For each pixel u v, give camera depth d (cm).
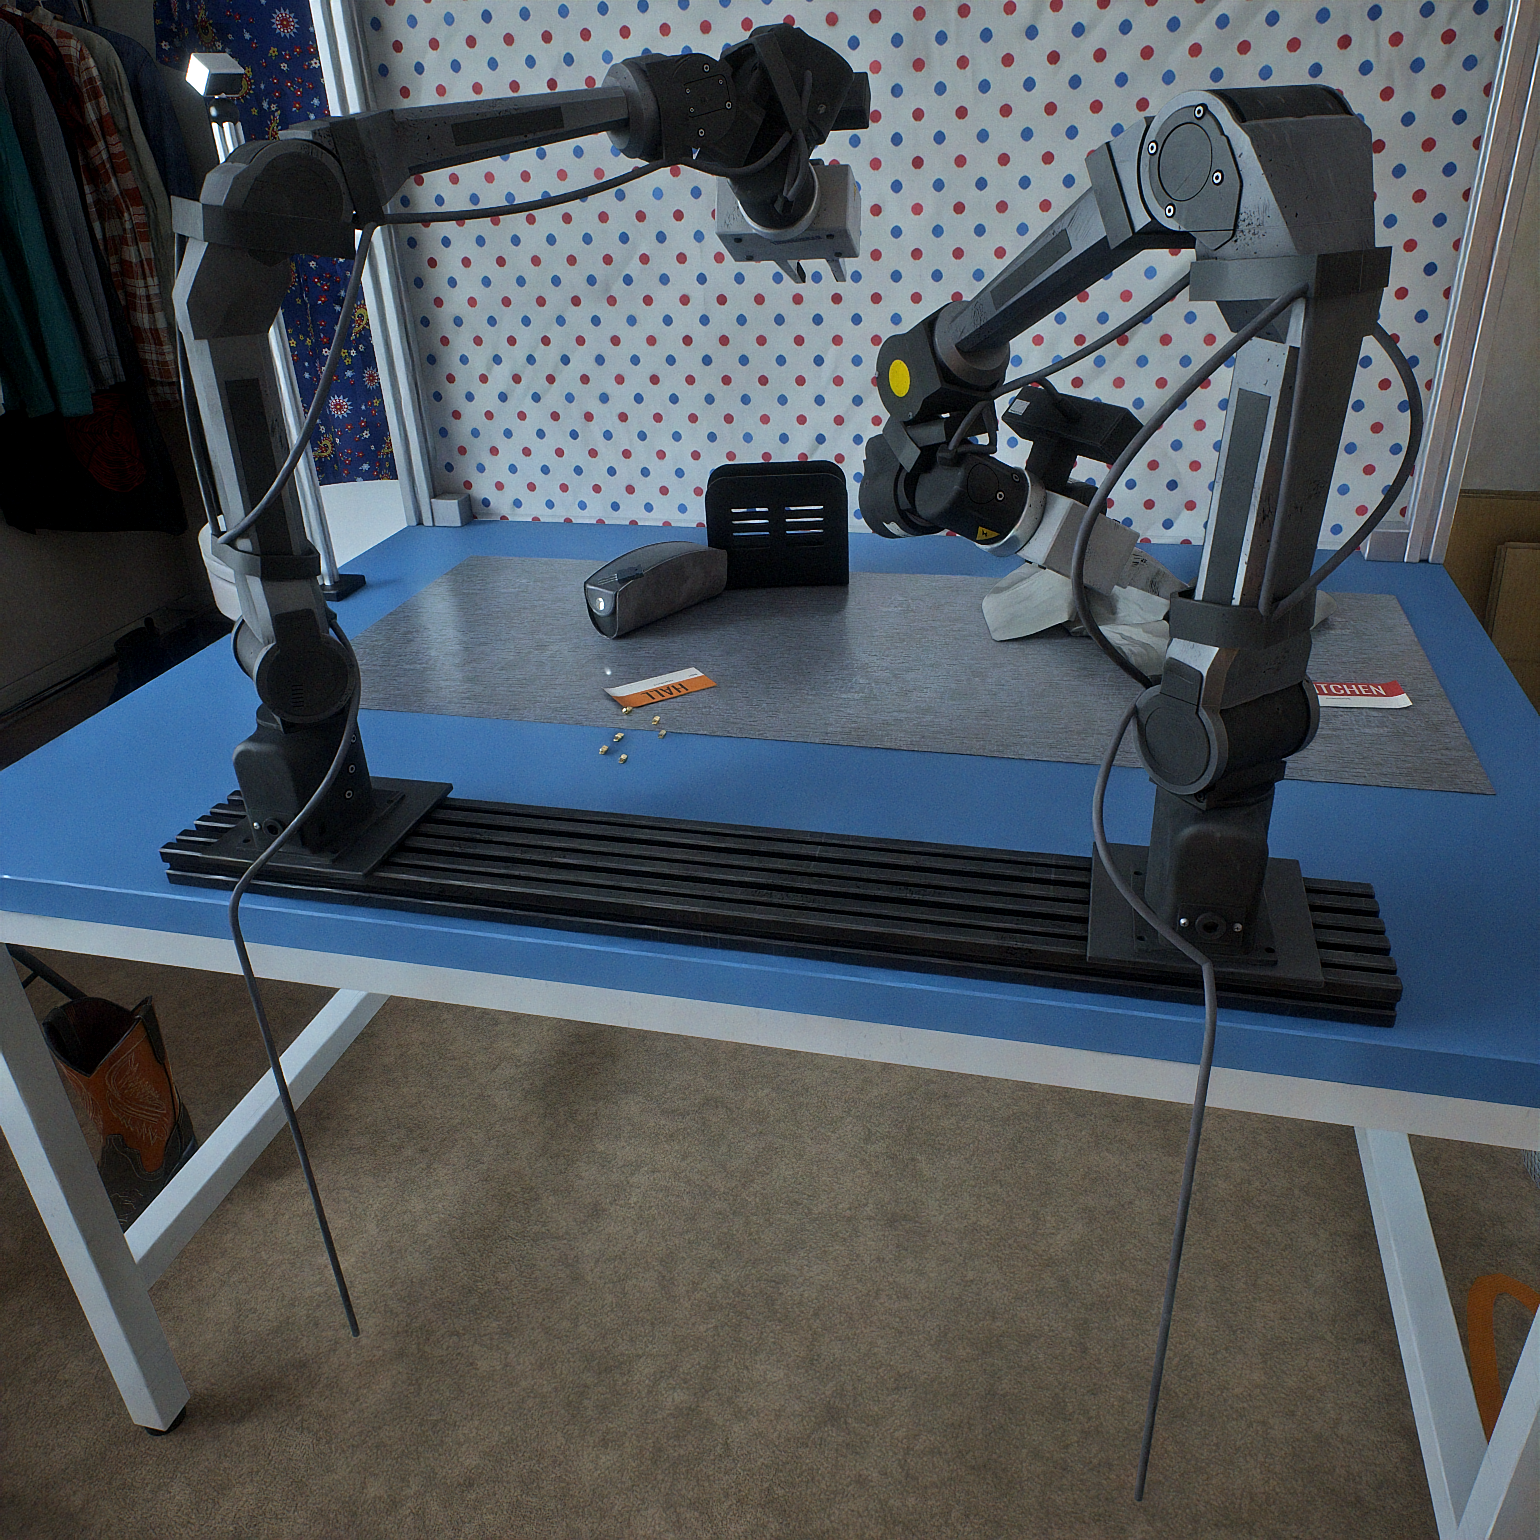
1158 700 68.0
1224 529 63.0
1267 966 70.1
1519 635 173.1
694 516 159.7
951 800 95.4
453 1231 149.5
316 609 79.4
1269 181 54.6
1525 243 216.7
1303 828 89.7
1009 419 89.8
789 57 84.2
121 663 274.6
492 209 75.9
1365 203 57.2
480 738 108.3
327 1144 163.2
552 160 143.4
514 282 151.2
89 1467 125.0
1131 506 145.7
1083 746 102.0
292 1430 127.6
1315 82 122.3
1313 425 59.3
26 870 92.0
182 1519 119.9
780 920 77.3
